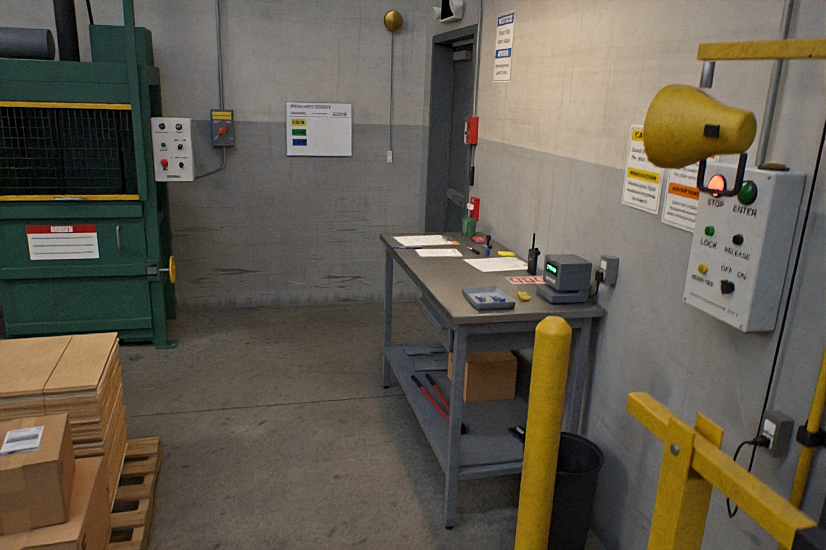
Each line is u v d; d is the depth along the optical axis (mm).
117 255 4087
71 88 3771
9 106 3682
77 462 2226
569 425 2619
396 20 4733
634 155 2252
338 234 5151
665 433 1424
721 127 1195
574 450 2504
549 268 2537
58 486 1874
